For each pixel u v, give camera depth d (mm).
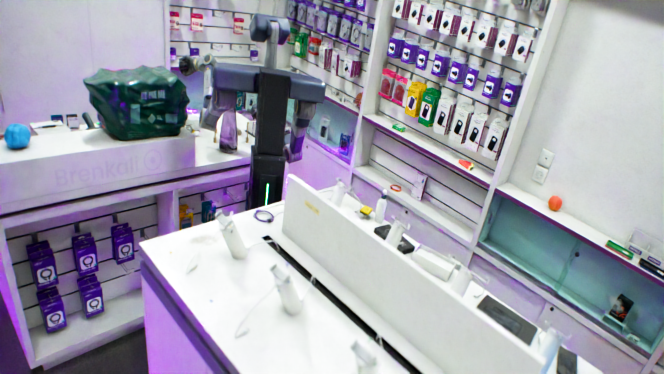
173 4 3251
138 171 1930
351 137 3437
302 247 1645
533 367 1075
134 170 1913
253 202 2011
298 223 1627
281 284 1238
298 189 1578
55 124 1921
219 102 1933
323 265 1580
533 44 2509
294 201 1612
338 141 3855
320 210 1518
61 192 1709
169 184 2094
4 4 2328
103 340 2246
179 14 3319
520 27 2538
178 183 2131
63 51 2656
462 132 2833
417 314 1311
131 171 1904
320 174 3827
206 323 1232
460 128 2834
